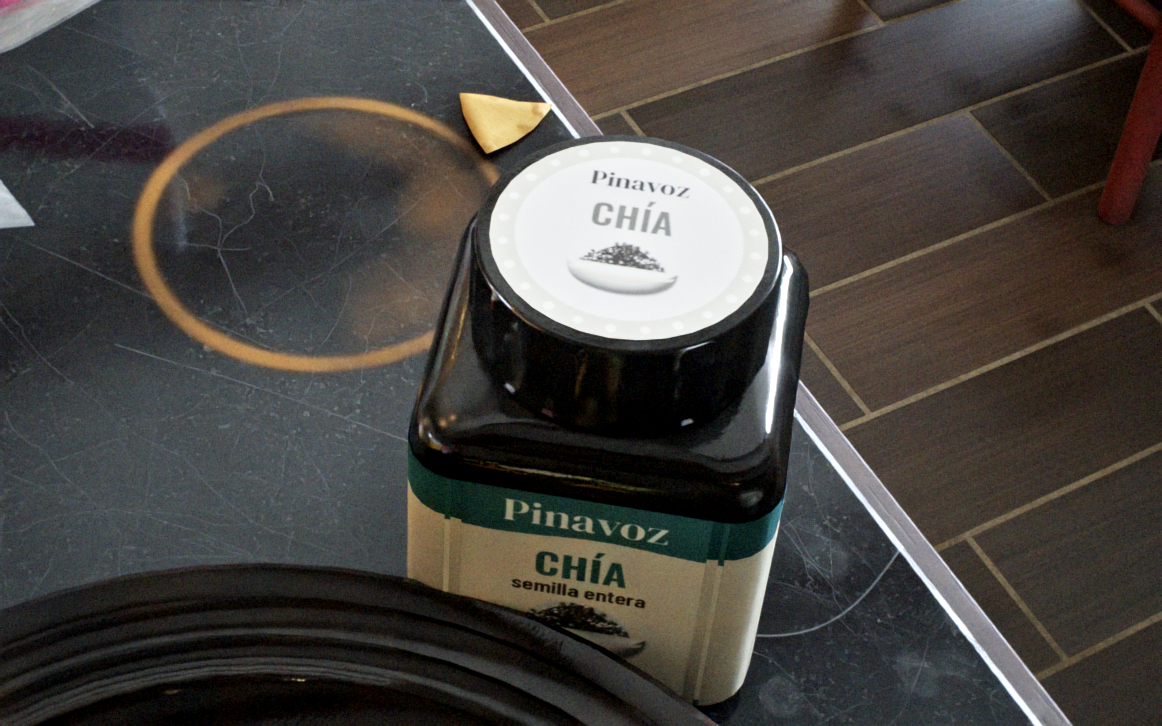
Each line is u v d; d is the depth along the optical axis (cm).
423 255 59.5
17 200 60.0
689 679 49.1
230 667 46.8
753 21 211.6
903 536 57.5
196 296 58.0
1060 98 207.0
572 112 67.7
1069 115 205.4
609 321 43.5
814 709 50.6
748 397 45.7
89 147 61.6
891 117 203.6
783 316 47.5
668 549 45.9
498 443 44.9
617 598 47.4
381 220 60.3
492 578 47.6
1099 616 166.9
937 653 51.8
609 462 44.7
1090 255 193.1
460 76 64.4
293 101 63.3
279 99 63.3
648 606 47.4
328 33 65.4
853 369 182.5
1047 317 187.7
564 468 44.8
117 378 56.0
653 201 45.8
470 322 46.7
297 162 61.6
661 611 47.5
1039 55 211.0
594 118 201.1
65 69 63.7
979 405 180.6
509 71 64.6
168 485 53.8
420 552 47.7
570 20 210.1
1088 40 213.1
